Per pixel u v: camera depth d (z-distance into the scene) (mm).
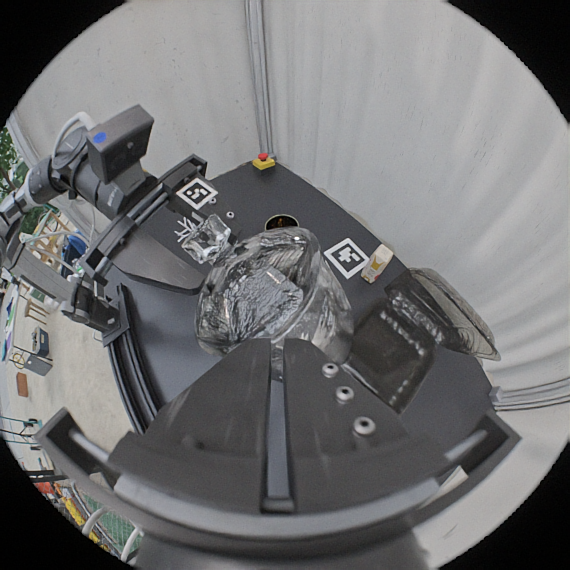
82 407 866
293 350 87
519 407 159
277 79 411
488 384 300
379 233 531
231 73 382
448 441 253
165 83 295
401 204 408
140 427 276
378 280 473
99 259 105
